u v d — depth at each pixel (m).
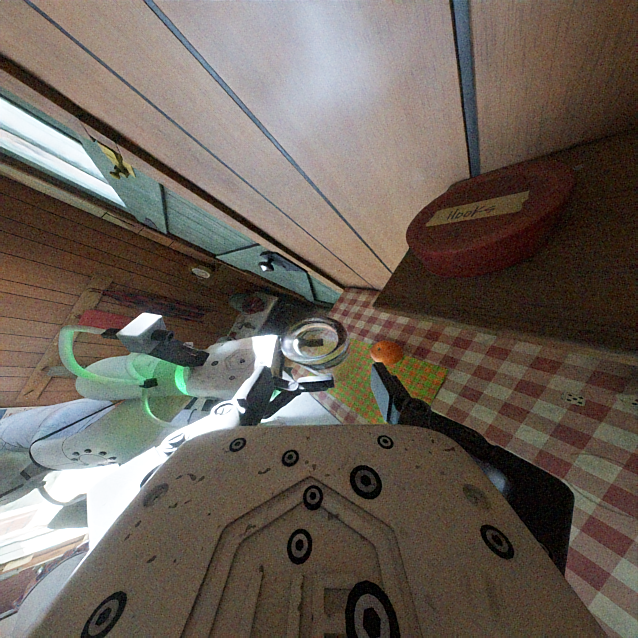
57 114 0.236
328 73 0.114
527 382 0.263
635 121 0.090
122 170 0.339
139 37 0.131
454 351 0.336
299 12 0.095
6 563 1.656
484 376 0.295
